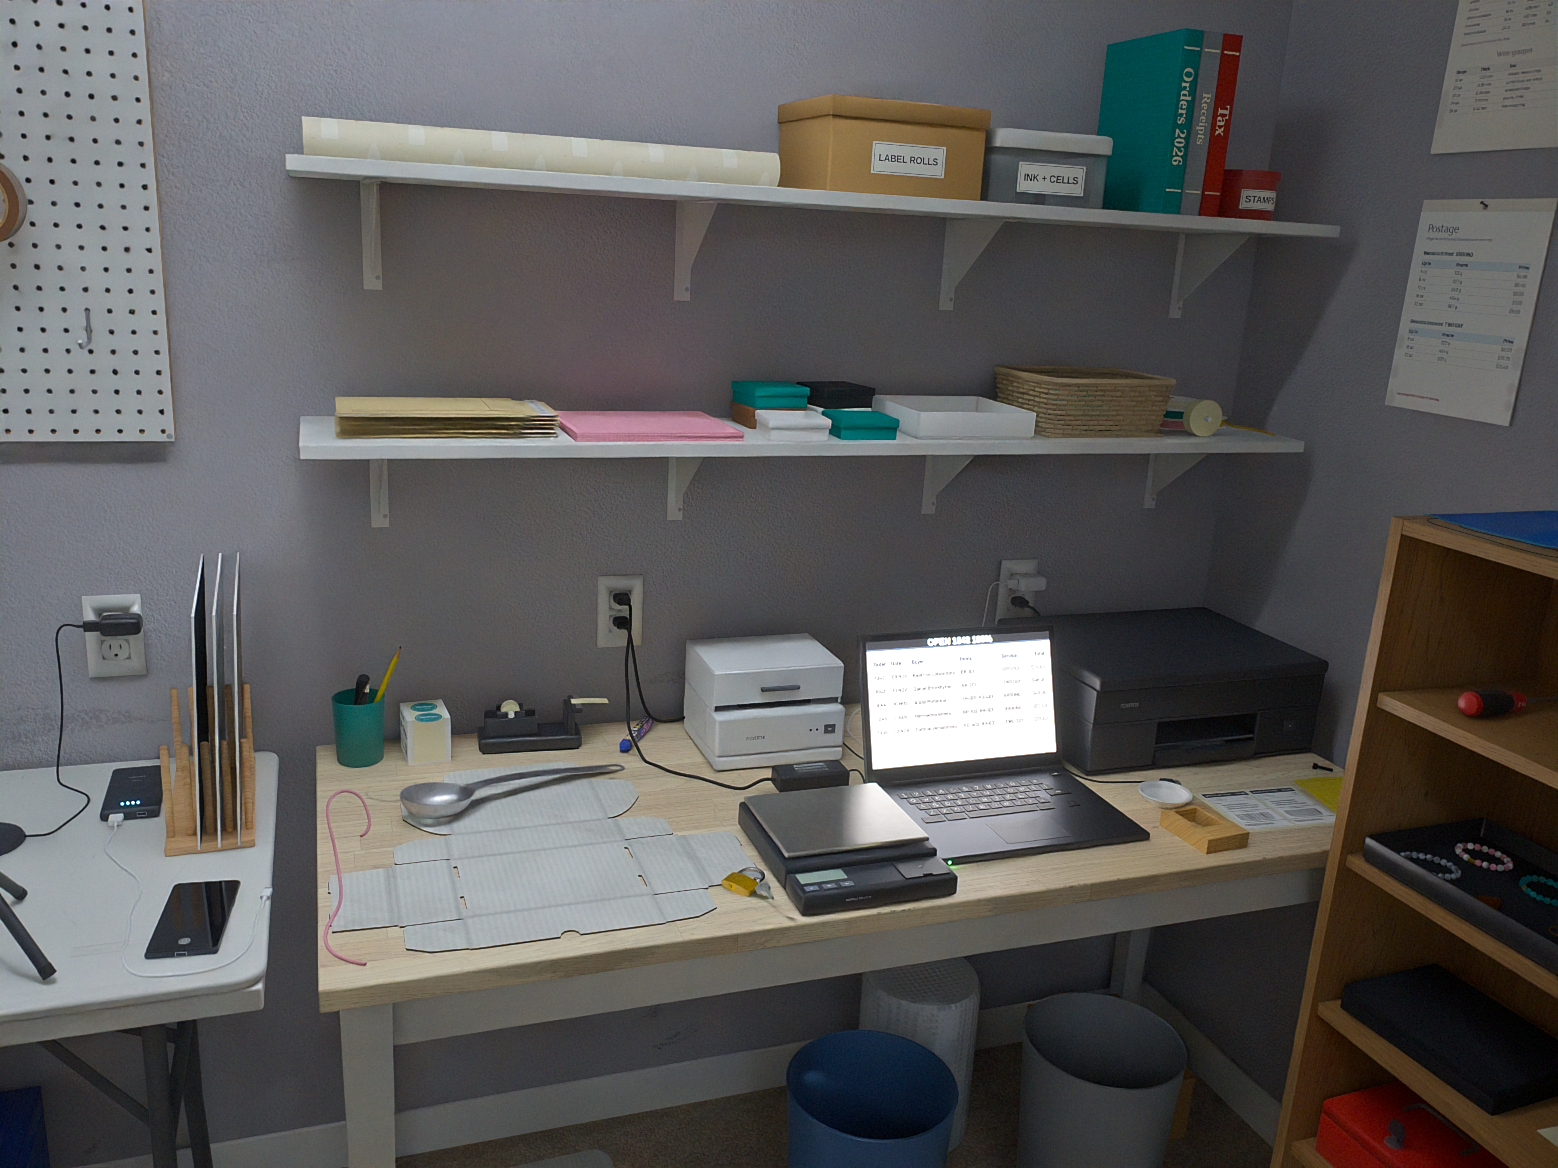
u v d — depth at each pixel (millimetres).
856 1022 2312
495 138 1556
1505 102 1685
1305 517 2068
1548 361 1648
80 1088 1862
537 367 1801
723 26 1760
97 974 1259
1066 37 1933
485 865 1507
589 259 1784
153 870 1462
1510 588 1602
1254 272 2156
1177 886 1600
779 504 1983
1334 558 2012
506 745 1830
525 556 1869
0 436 1579
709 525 1953
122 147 1539
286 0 1576
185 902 1383
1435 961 1749
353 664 1827
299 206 1643
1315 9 2002
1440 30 1784
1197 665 1900
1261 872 1643
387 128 1515
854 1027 2313
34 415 1585
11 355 1559
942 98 1893
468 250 1727
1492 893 1528
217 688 1463
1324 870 1733
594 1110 2163
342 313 1695
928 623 2133
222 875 1459
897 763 1774
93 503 1656
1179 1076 1894
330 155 1505
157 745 1766
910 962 1536
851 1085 1980
